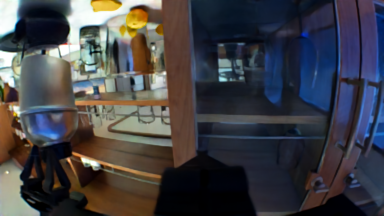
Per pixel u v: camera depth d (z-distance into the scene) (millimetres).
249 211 52
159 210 56
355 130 163
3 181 1010
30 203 165
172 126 307
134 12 378
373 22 128
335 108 204
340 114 200
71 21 374
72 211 51
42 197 176
